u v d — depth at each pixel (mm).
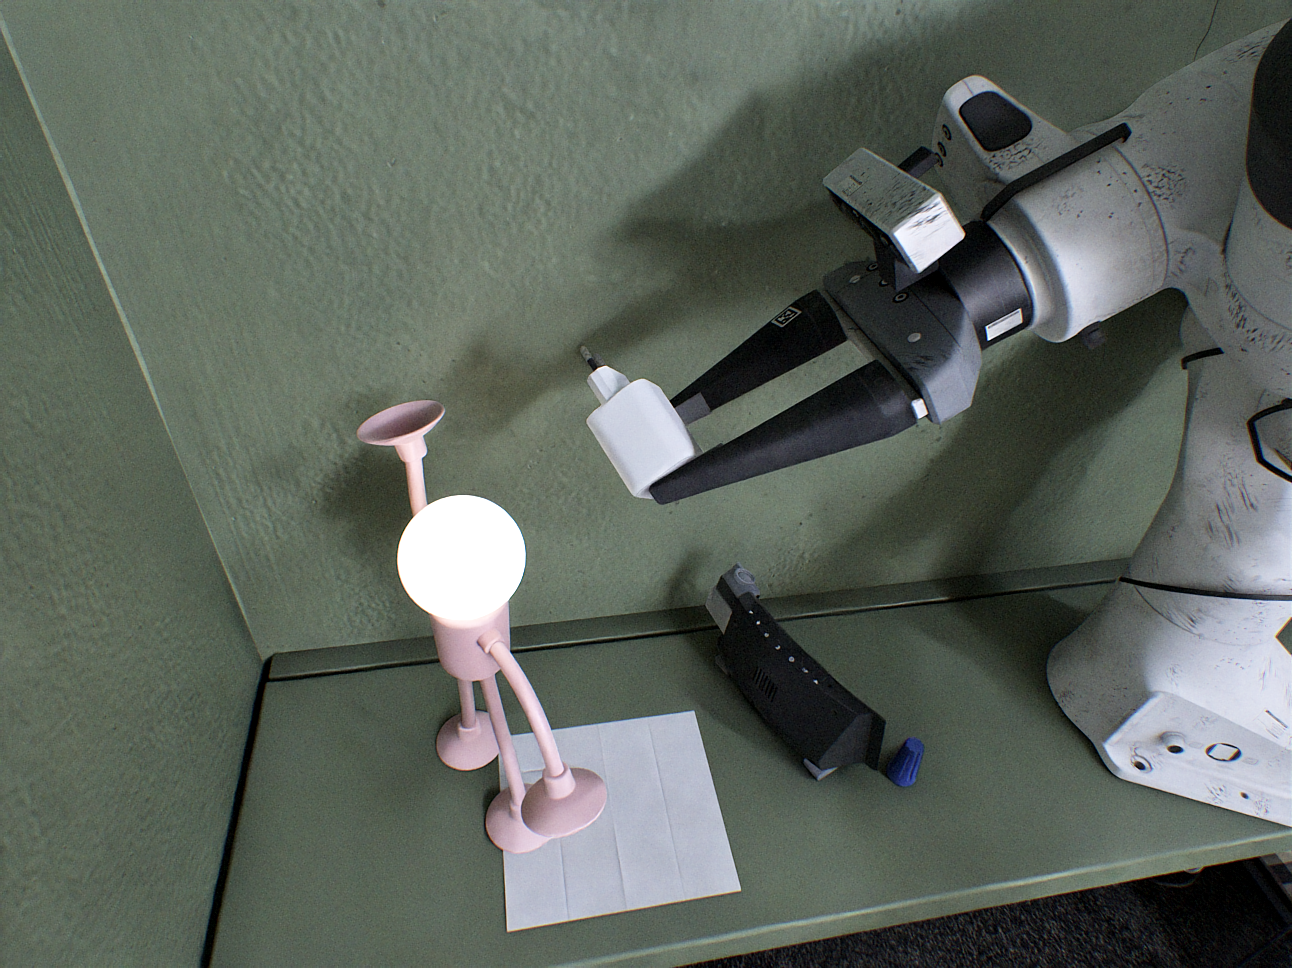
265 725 675
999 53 508
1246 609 586
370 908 571
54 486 422
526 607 754
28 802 378
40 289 424
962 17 490
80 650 433
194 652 584
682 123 500
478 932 562
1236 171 349
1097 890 1347
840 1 472
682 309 583
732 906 584
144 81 434
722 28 470
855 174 388
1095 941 1285
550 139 491
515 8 444
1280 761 642
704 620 785
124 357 513
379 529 662
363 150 476
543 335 576
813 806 645
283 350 547
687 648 757
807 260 577
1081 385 704
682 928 571
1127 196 352
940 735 700
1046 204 360
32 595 395
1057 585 845
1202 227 353
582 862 601
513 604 748
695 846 615
